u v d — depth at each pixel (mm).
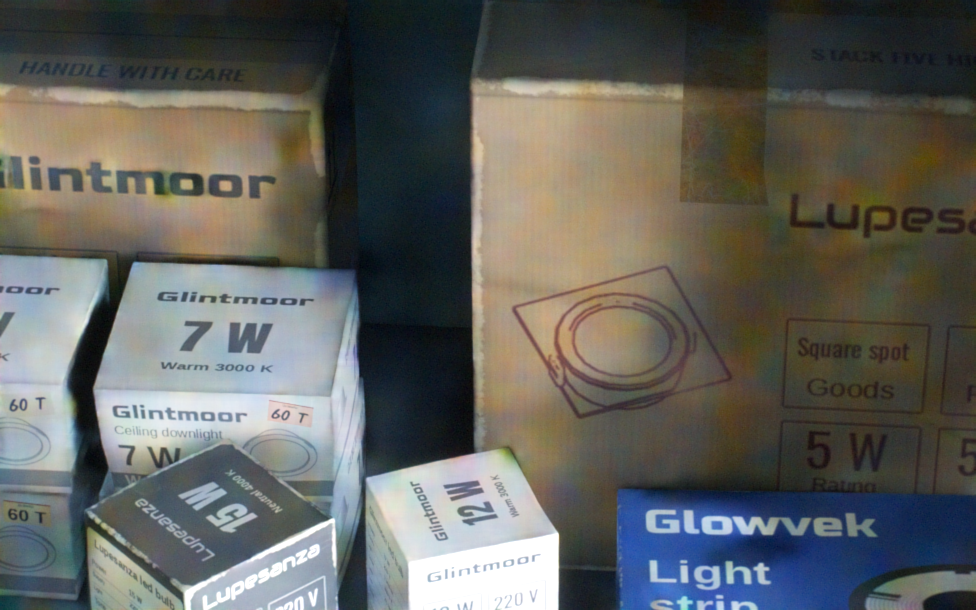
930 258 1252
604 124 1231
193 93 1344
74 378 1306
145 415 1284
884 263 1255
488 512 1200
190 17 1409
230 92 1344
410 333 1537
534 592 1199
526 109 1231
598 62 1239
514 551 1184
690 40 1256
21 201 1379
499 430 1321
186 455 1294
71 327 1320
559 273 1273
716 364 1291
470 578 1184
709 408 1304
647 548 1251
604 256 1266
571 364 1298
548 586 1200
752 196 1242
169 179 1366
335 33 1396
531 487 1337
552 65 1237
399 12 1455
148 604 1152
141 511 1167
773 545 1253
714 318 1278
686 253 1261
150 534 1154
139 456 1297
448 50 1464
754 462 1318
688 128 1228
